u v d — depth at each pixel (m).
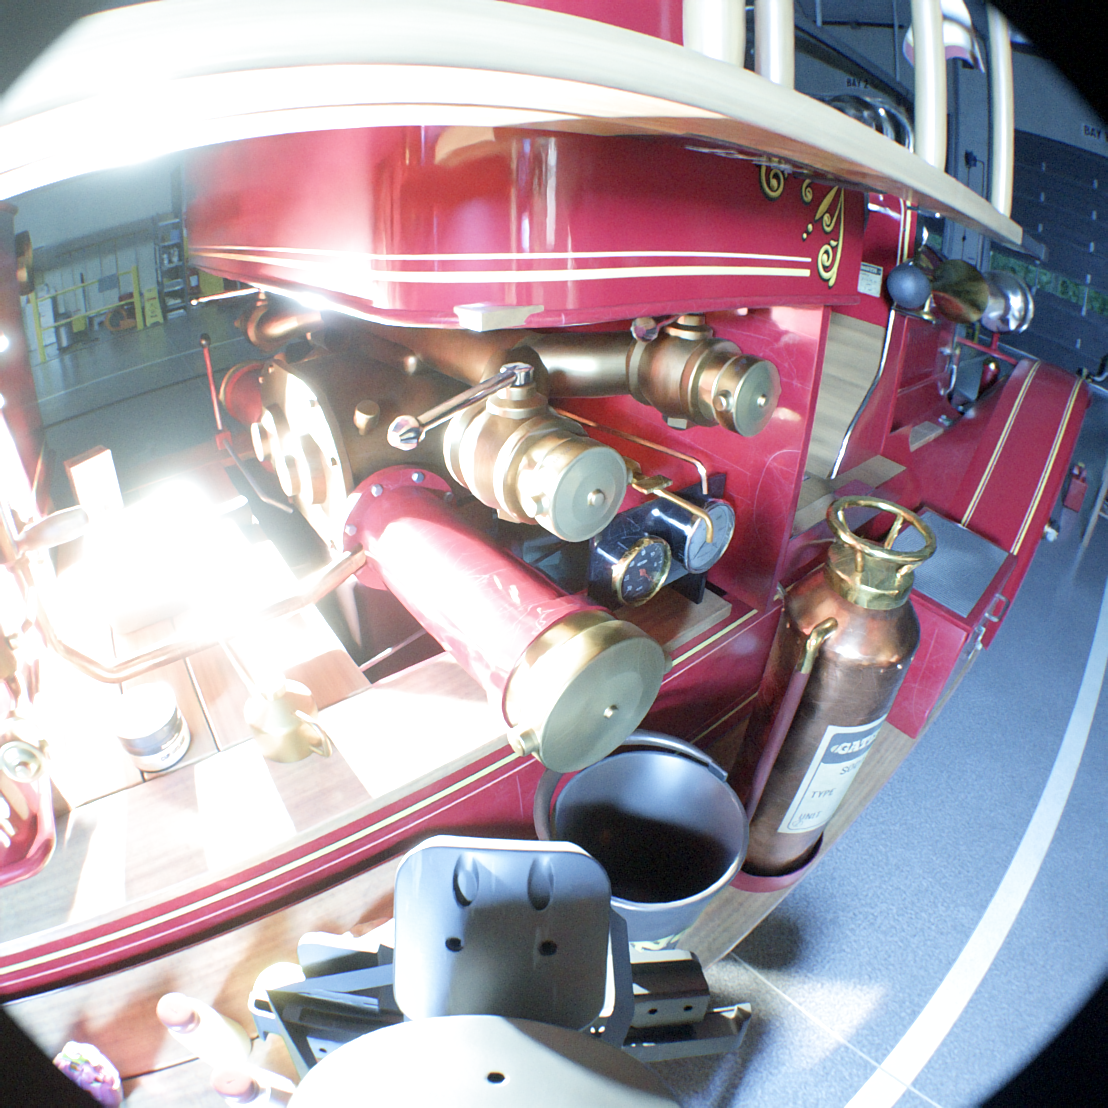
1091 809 1.362
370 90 0.167
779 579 0.960
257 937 0.522
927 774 1.627
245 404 1.320
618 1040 0.121
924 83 0.356
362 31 0.121
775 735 0.697
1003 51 0.433
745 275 0.517
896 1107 0.770
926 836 1.434
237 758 0.645
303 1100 0.063
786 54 0.338
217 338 6.593
